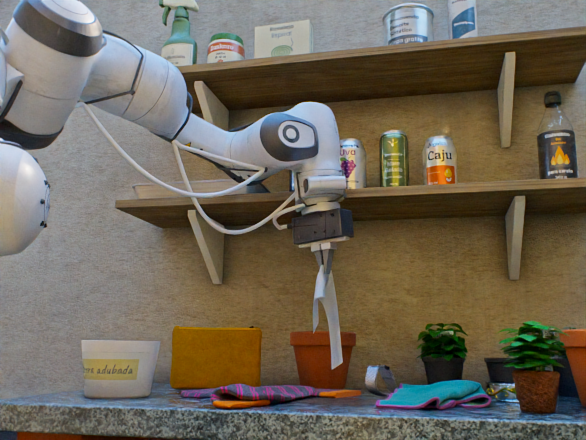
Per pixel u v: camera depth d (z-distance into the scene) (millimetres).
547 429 697
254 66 1226
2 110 741
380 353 1262
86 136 1533
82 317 1431
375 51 1173
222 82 1302
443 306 1254
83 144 1530
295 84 1308
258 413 774
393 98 1372
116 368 942
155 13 1565
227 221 1347
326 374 1113
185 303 1381
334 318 1032
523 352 793
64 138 1547
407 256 1292
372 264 1305
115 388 940
